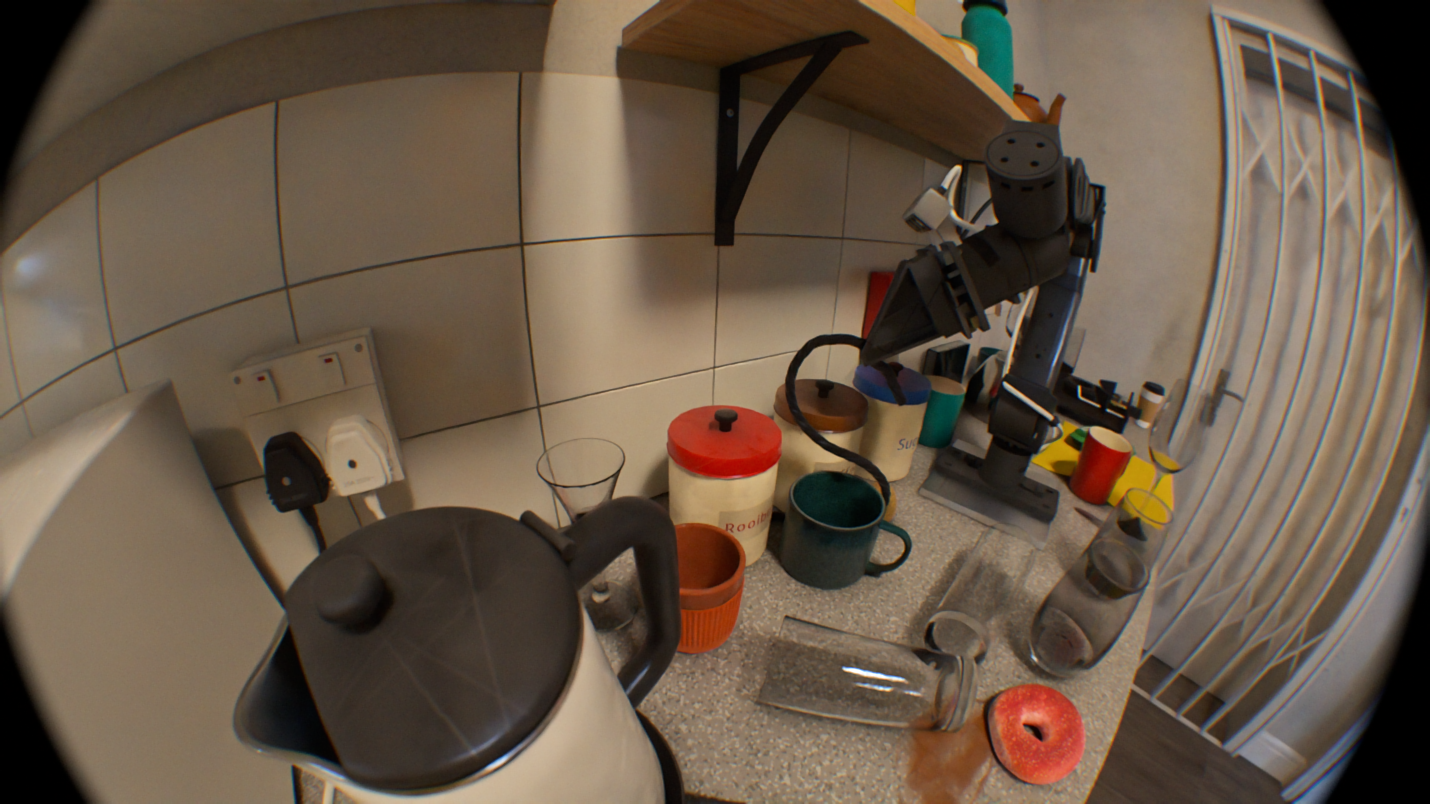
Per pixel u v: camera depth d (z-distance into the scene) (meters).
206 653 0.119
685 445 0.375
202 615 0.131
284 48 0.148
